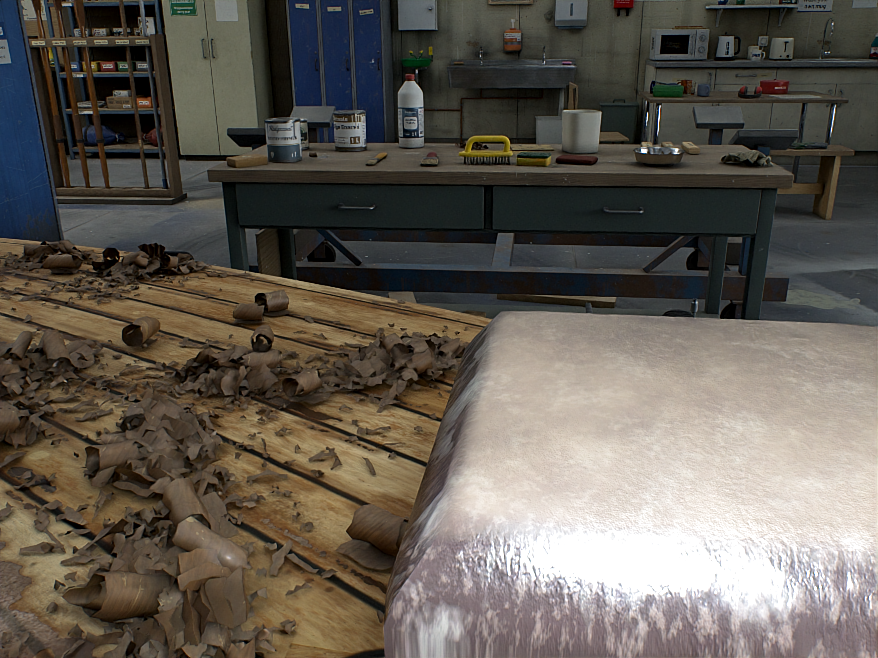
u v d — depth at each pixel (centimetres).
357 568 33.2
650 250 455.2
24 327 65.3
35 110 432.3
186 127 776.1
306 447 43.8
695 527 8.7
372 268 332.6
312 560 33.8
